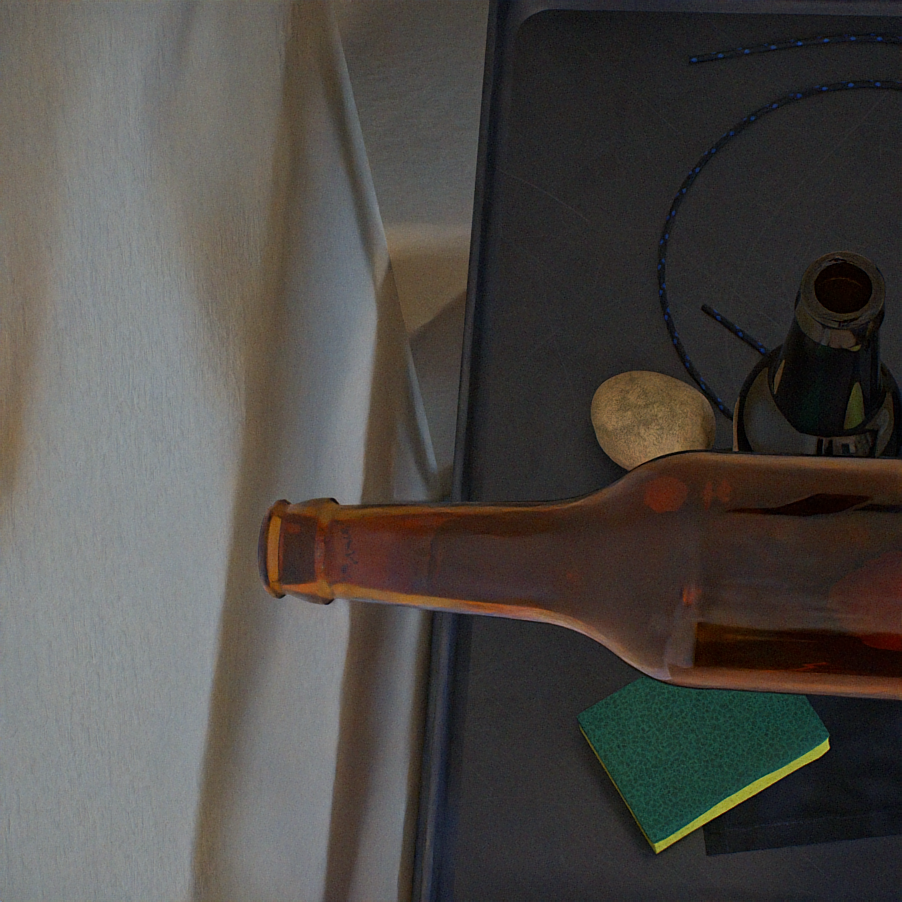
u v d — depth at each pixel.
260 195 0.975
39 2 0.637
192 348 0.852
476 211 0.967
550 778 0.906
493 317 0.981
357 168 1.253
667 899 0.885
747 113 1.009
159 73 0.783
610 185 1.001
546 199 1.001
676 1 1.030
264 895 1.051
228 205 0.908
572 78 1.022
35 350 0.647
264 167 0.981
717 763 0.877
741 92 1.013
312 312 1.122
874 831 0.888
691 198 0.995
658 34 1.027
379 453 1.390
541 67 1.025
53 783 0.683
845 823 0.890
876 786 0.894
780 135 1.003
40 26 0.639
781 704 0.880
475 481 0.953
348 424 1.257
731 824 0.893
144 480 0.784
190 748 0.876
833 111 1.006
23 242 0.631
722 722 0.881
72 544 0.694
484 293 0.982
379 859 1.467
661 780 0.878
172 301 0.816
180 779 0.861
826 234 0.984
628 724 0.886
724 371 0.964
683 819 0.872
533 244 0.993
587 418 0.961
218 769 0.932
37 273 0.646
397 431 1.474
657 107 1.013
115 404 0.740
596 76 1.021
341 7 1.148
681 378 0.965
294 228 1.061
